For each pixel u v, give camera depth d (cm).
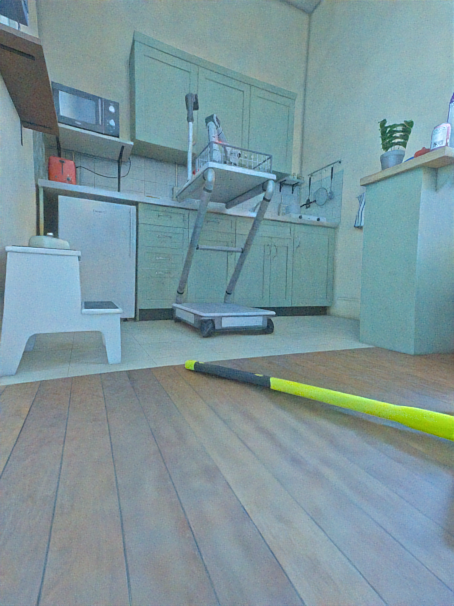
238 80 288.2
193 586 35.6
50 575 37.2
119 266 217.9
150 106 255.4
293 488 50.9
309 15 358.6
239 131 291.1
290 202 357.2
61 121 222.5
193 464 56.0
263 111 301.6
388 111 264.3
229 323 174.4
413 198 151.7
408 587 37.5
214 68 276.5
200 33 305.0
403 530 44.9
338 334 200.3
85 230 208.2
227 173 181.0
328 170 321.8
